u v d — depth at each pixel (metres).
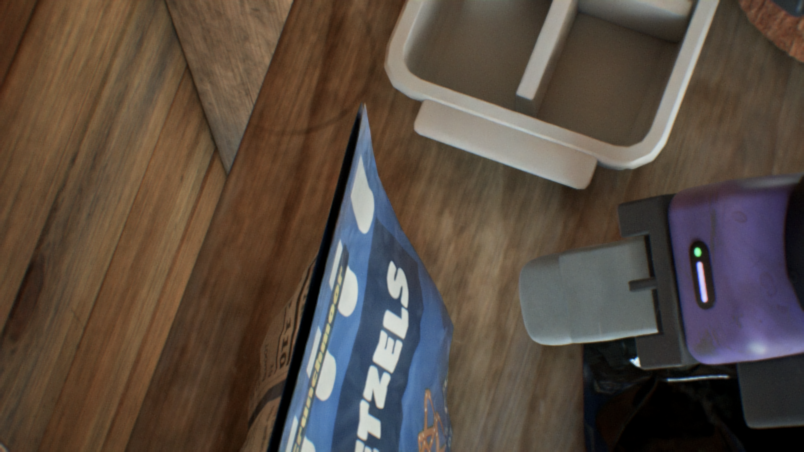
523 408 0.954
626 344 0.895
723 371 0.896
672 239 0.625
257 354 0.967
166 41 1.414
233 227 0.986
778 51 1.001
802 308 0.610
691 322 0.621
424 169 0.991
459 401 0.956
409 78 0.962
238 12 1.354
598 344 0.898
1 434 1.314
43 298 1.317
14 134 1.183
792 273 0.608
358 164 0.775
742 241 0.605
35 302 1.303
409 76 0.962
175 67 1.453
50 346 1.359
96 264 1.406
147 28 1.364
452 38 1.008
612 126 0.991
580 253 0.692
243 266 0.980
